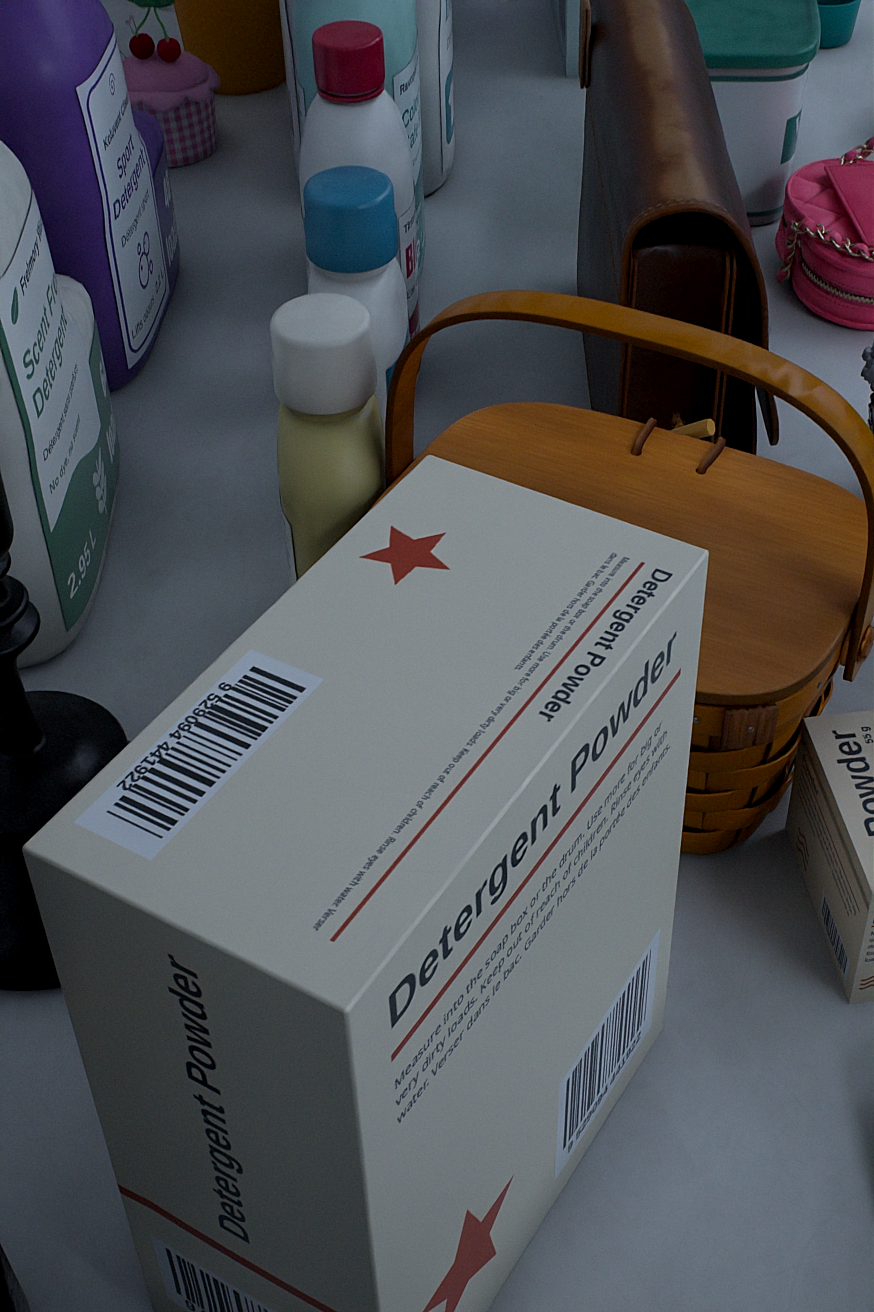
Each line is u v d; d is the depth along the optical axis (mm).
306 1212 470
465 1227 526
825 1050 658
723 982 682
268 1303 526
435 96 1116
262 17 1247
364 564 508
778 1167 622
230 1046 435
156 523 908
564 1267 596
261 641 484
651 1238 603
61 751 682
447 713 461
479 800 438
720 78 1049
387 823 433
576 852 494
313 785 443
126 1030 463
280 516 909
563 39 1300
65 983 465
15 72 866
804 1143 629
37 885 438
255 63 1269
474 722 458
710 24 1069
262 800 440
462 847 426
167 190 1045
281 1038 417
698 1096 644
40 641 814
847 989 673
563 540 514
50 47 869
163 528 904
